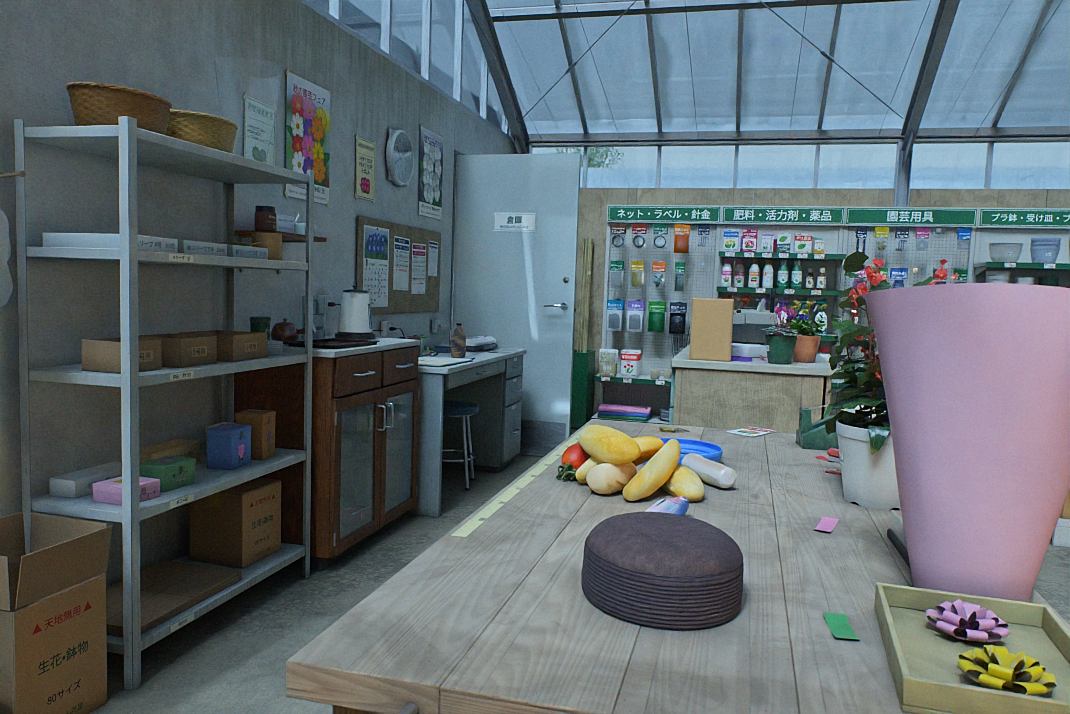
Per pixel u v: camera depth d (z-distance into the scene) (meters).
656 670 0.738
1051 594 3.104
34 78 2.199
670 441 1.401
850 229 6.041
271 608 2.711
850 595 0.943
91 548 1.979
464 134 5.466
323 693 0.725
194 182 2.852
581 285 6.617
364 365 3.199
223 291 2.983
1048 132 5.772
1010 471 0.852
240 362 2.546
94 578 2.058
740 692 0.703
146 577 2.558
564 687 0.700
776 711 0.673
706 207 6.262
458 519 3.822
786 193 6.214
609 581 0.856
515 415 4.987
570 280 5.156
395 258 4.471
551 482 1.443
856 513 1.306
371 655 0.748
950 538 0.893
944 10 4.815
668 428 2.014
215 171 2.638
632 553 0.849
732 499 1.368
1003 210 5.740
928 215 5.866
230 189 2.970
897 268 5.824
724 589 0.838
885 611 0.820
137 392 2.098
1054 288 0.809
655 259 6.427
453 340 4.289
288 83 3.376
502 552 1.052
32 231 2.220
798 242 5.905
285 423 3.046
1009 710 0.655
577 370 6.341
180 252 2.324
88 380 2.110
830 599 0.928
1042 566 3.435
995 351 0.830
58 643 1.924
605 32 5.506
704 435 1.981
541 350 5.250
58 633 1.922
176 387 2.821
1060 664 0.767
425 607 0.864
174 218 2.764
